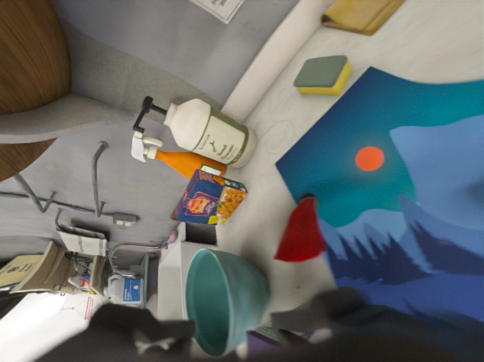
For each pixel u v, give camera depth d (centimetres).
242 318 15.3
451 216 8.6
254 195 32.7
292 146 27.0
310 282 18.4
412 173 11.7
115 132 38.9
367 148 16.5
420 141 11.2
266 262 25.5
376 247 13.4
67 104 24.1
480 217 7.9
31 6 16.6
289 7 24.2
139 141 32.7
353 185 17.2
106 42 22.3
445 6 12.1
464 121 9.2
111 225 74.4
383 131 15.0
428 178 10.2
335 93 21.0
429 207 9.8
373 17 16.3
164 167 53.3
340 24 21.2
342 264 15.8
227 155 34.6
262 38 29.6
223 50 30.5
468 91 9.5
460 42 10.7
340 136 19.9
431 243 9.1
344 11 19.9
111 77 28.2
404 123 12.8
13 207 46.6
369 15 16.9
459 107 9.5
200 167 41.7
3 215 48.9
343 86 20.4
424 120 11.0
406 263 10.3
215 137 30.6
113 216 66.2
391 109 14.3
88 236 67.5
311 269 18.9
